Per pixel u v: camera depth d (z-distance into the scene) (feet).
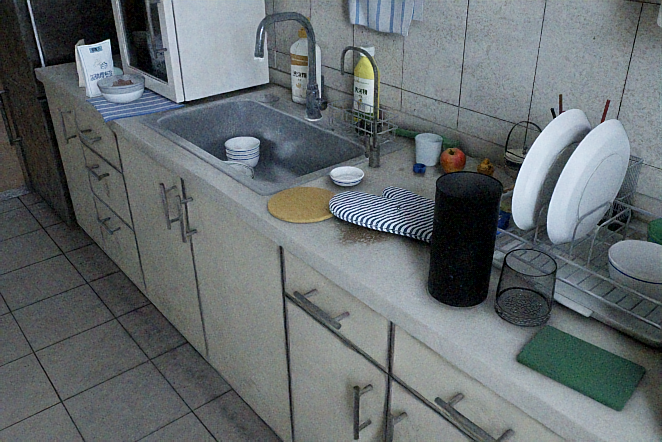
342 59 4.682
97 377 6.418
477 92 4.759
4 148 12.283
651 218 3.917
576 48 3.999
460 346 2.895
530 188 3.226
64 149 7.984
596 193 3.230
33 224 9.422
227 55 6.257
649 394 2.600
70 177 8.220
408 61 5.229
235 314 5.149
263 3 6.300
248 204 4.230
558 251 3.625
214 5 5.952
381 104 5.654
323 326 4.008
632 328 2.905
